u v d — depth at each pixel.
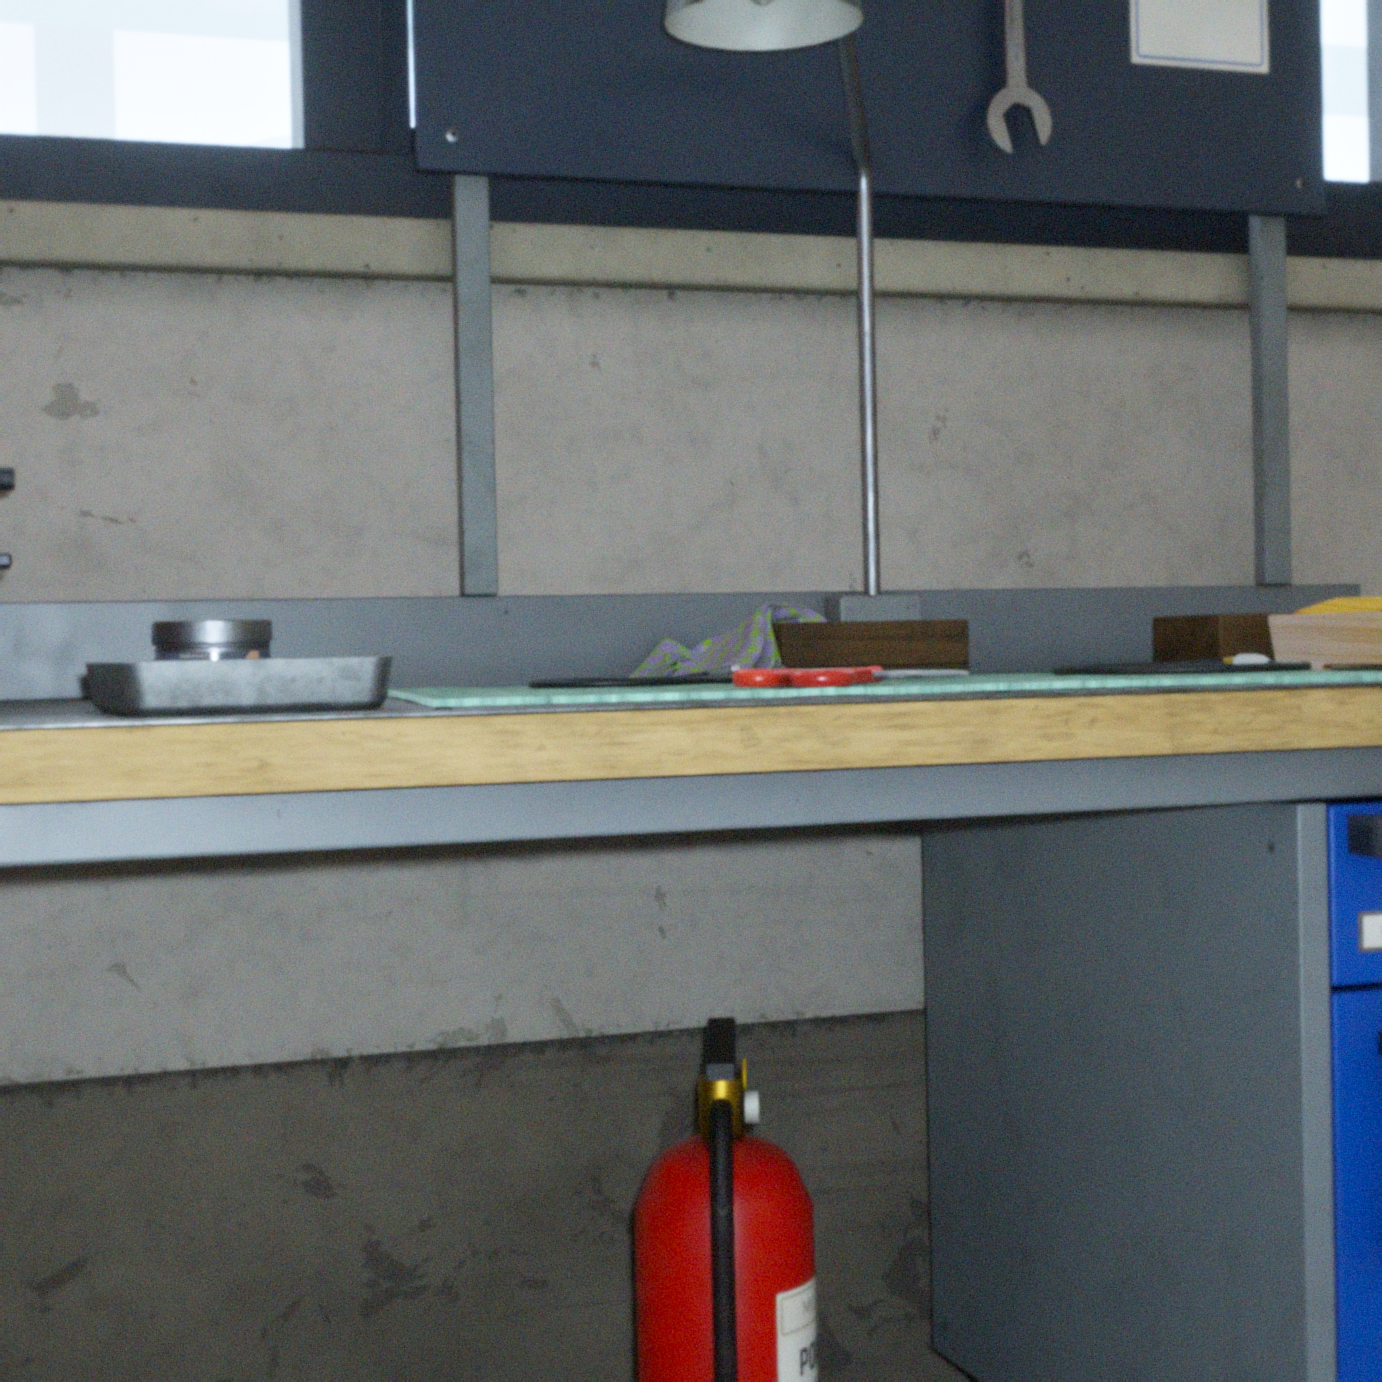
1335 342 2.172
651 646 1.879
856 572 2.004
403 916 1.868
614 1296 1.933
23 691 1.710
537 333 1.903
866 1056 2.011
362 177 1.838
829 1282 2.001
